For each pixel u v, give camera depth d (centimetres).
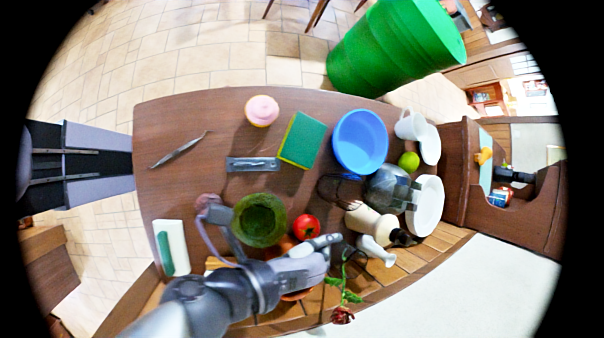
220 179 30.3
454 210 54.5
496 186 69.8
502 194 54.8
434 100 146.6
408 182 30.0
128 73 66.5
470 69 103.0
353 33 66.4
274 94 29.7
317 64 105.3
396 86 82.2
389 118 37.7
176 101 24.7
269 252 30.2
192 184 29.0
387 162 39.8
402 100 132.0
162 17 59.9
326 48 103.7
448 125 51.3
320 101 32.3
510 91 94.4
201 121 27.1
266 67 97.2
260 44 91.4
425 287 27.5
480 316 13.6
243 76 94.8
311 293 32.4
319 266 19.1
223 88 26.8
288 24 91.4
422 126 34.2
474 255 31.3
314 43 100.5
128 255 92.9
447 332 14.8
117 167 40.9
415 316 21.1
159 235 23.8
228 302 12.4
